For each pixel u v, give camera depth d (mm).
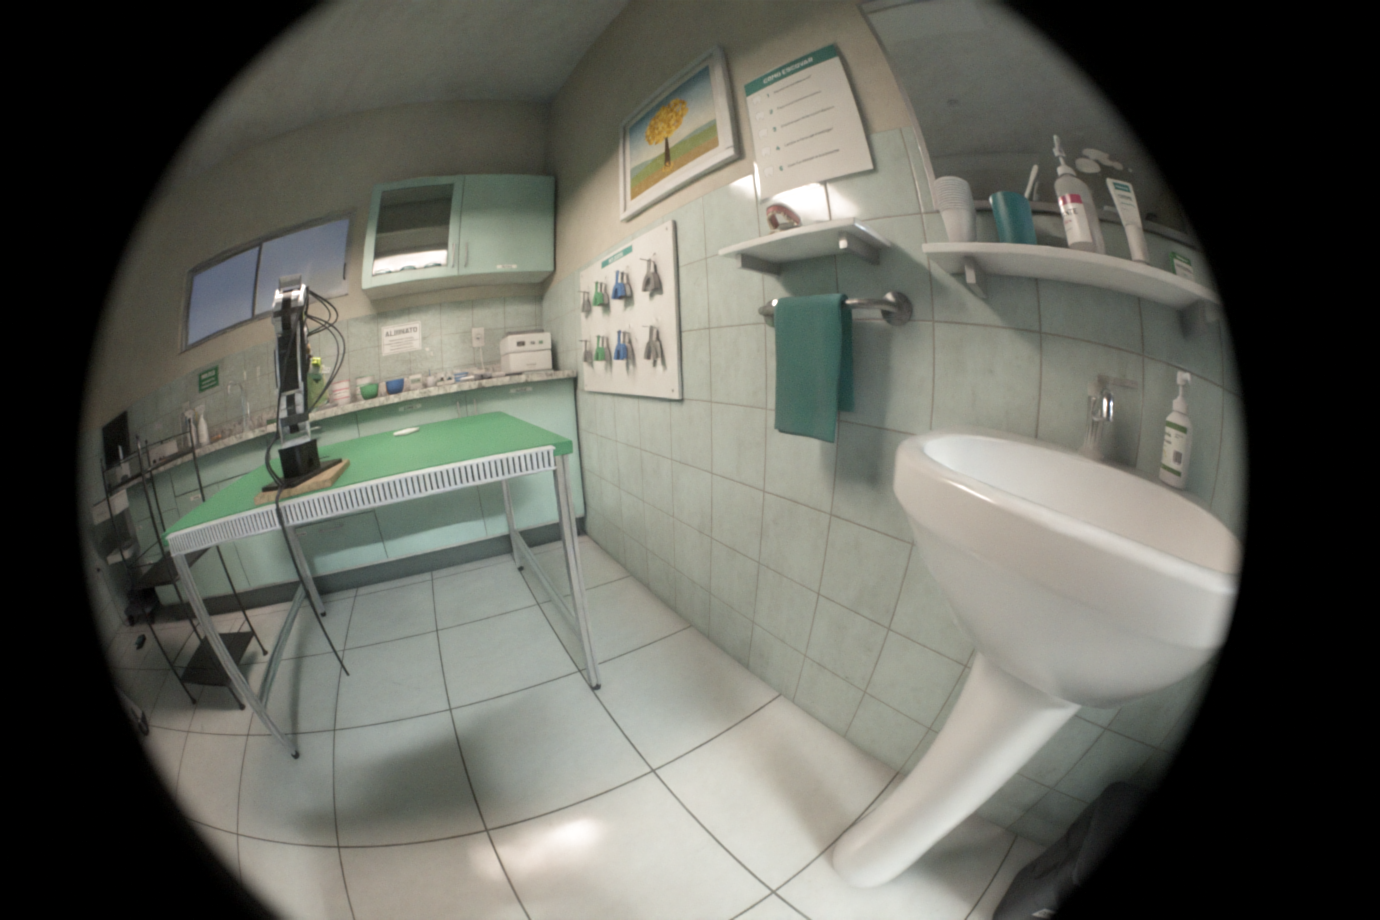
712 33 562
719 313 927
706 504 1137
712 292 929
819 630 831
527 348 1868
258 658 782
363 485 566
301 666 857
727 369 950
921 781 319
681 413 1157
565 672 1108
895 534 633
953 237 349
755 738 832
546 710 943
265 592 1119
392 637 1166
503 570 1741
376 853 340
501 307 2035
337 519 1313
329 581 1363
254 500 442
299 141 781
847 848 415
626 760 785
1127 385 187
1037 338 332
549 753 791
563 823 584
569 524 885
